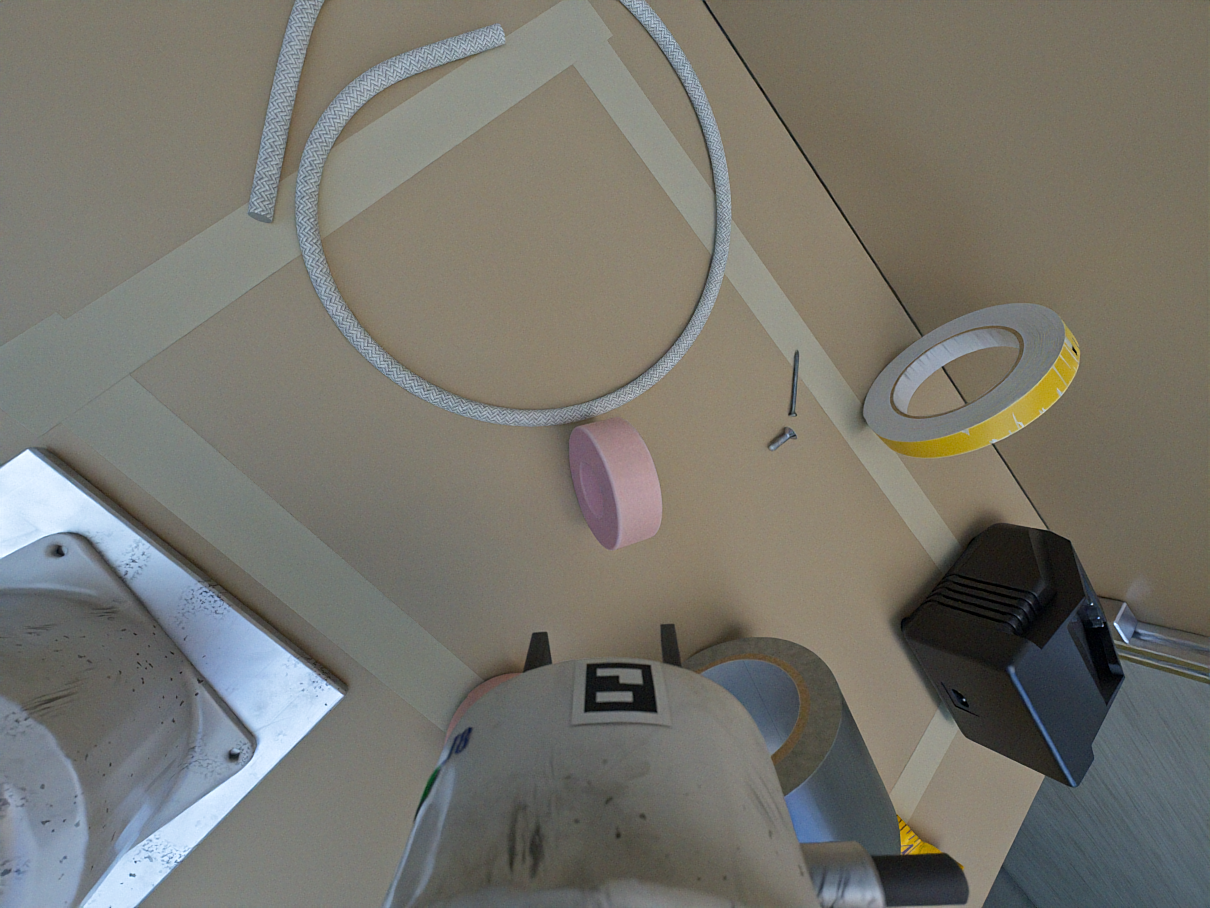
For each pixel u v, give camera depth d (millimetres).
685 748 86
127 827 168
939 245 341
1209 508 342
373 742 249
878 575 377
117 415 216
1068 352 269
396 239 260
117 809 159
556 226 292
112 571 206
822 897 80
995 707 329
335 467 246
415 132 264
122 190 219
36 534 199
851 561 367
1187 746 644
